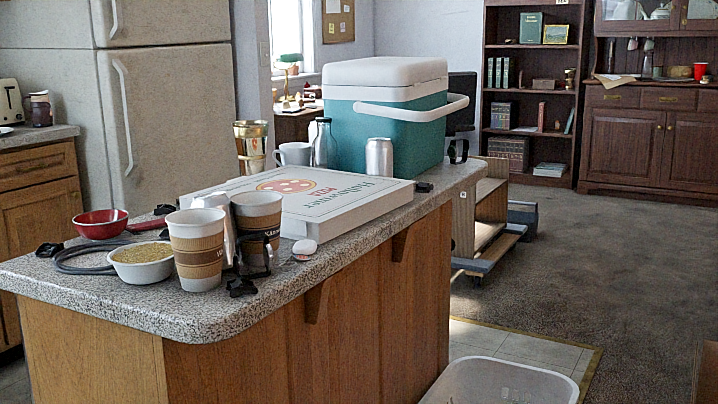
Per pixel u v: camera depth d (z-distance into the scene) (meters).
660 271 3.464
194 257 0.978
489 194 3.414
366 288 1.536
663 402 2.299
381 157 1.527
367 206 1.321
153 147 2.809
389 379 1.709
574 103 5.245
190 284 0.997
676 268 3.512
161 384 0.995
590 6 4.940
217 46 3.082
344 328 1.464
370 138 1.565
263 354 1.203
